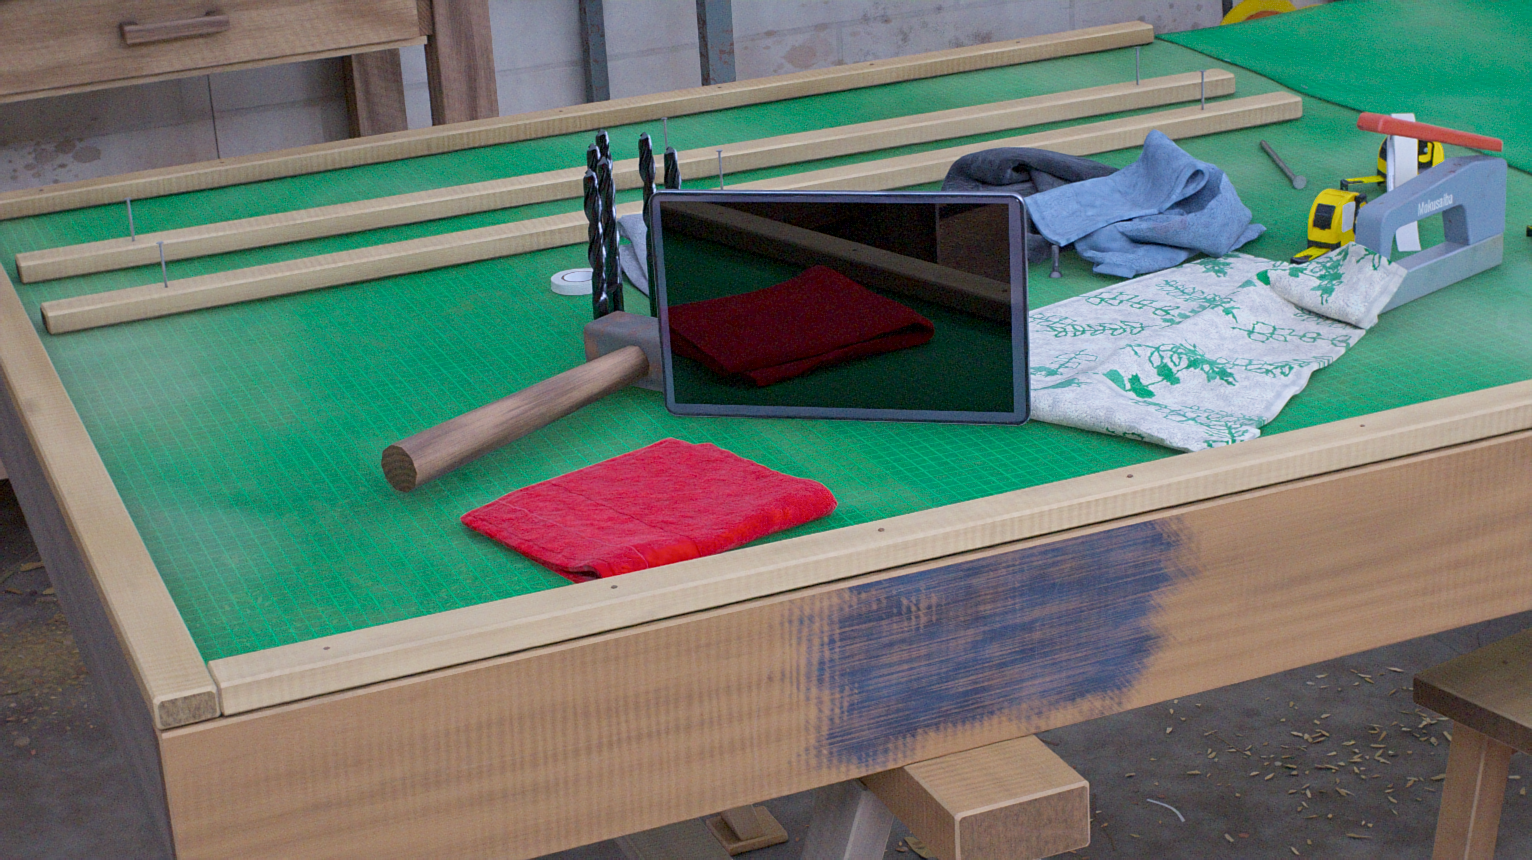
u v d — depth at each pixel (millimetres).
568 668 1538
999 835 1603
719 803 1604
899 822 2935
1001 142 2454
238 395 1983
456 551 1676
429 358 2039
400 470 1753
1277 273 2009
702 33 3924
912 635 1620
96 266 2297
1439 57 2793
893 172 2394
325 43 3666
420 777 1523
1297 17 2963
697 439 1835
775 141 2508
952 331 1806
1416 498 1735
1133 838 2871
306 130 4383
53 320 2136
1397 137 2173
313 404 1956
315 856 1513
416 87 4431
